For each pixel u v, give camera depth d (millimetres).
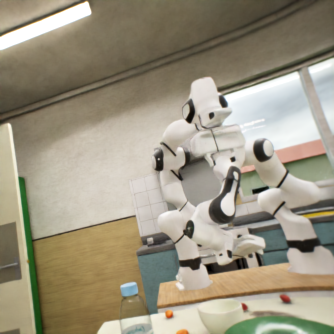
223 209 1009
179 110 2996
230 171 1108
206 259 2160
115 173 3068
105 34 2538
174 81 3056
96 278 2950
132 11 2355
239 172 1119
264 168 1317
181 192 1475
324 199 2566
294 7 2831
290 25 2857
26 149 3387
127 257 2902
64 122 3315
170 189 1472
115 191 3038
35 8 2125
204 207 1086
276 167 1303
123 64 3034
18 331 2015
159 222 1456
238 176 1109
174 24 2622
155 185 2936
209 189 2799
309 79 2827
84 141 3217
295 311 854
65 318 2969
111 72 3127
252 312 883
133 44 2757
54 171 3254
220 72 2949
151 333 506
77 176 3174
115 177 3061
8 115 3464
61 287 3029
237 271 1567
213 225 1106
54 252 3106
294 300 938
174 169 1474
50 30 2355
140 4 2305
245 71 2889
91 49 2689
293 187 1306
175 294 1355
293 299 947
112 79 3192
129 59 2973
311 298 944
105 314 2874
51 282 3064
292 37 2835
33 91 3158
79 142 3230
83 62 2850
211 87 992
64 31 2398
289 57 2812
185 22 2633
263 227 2079
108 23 2421
